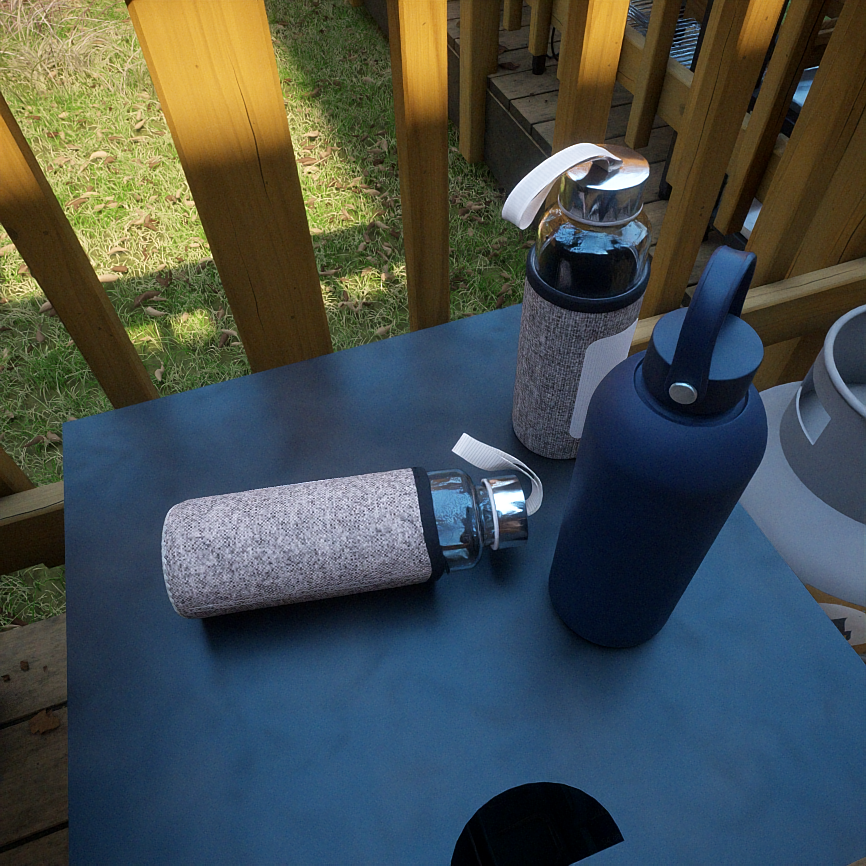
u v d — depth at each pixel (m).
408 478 0.410
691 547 0.315
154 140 2.511
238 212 0.578
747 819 0.357
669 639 0.417
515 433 0.518
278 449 0.516
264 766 0.377
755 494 0.704
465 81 2.035
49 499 0.717
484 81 2.018
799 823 0.355
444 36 0.530
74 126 2.585
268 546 0.386
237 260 0.611
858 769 0.370
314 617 0.431
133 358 0.663
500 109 1.979
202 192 0.554
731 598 0.433
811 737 0.381
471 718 0.390
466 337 0.588
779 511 0.684
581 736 0.383
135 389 0.679
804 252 0.999
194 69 0.487
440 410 0.537
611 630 0.389
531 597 0.436
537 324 0.416
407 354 0.577
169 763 0.380
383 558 0.393
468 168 2.375
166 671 0.412
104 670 0.413
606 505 0.309
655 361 0.263
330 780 0.372
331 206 2.259
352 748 0.382
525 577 0.445
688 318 0.237
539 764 0.375
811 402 0.728
